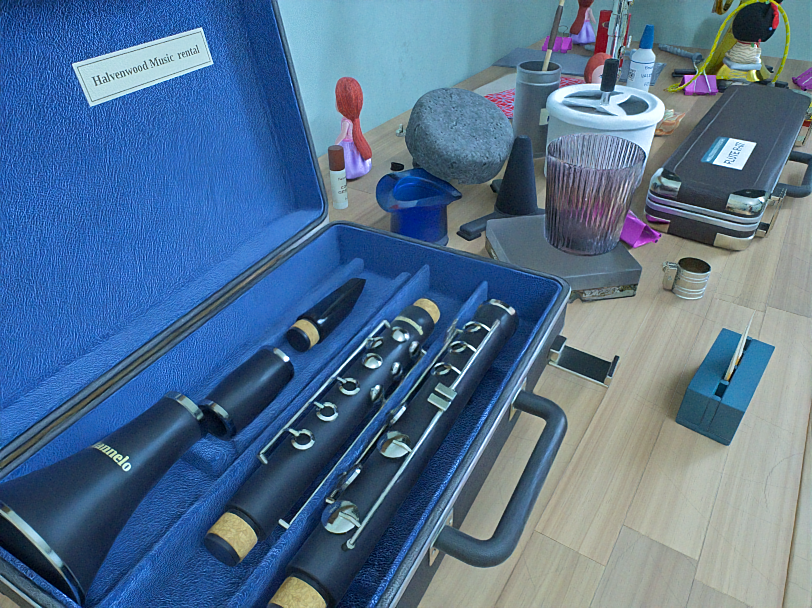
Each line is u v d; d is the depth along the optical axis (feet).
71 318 1.247
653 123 2.071
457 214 2.143
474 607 1.005
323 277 1.765
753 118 2.352
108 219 1.289
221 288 1.458
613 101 2.216
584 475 1.218
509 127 1.996
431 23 3.105
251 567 1.041
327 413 1.157
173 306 1.397
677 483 1.197
